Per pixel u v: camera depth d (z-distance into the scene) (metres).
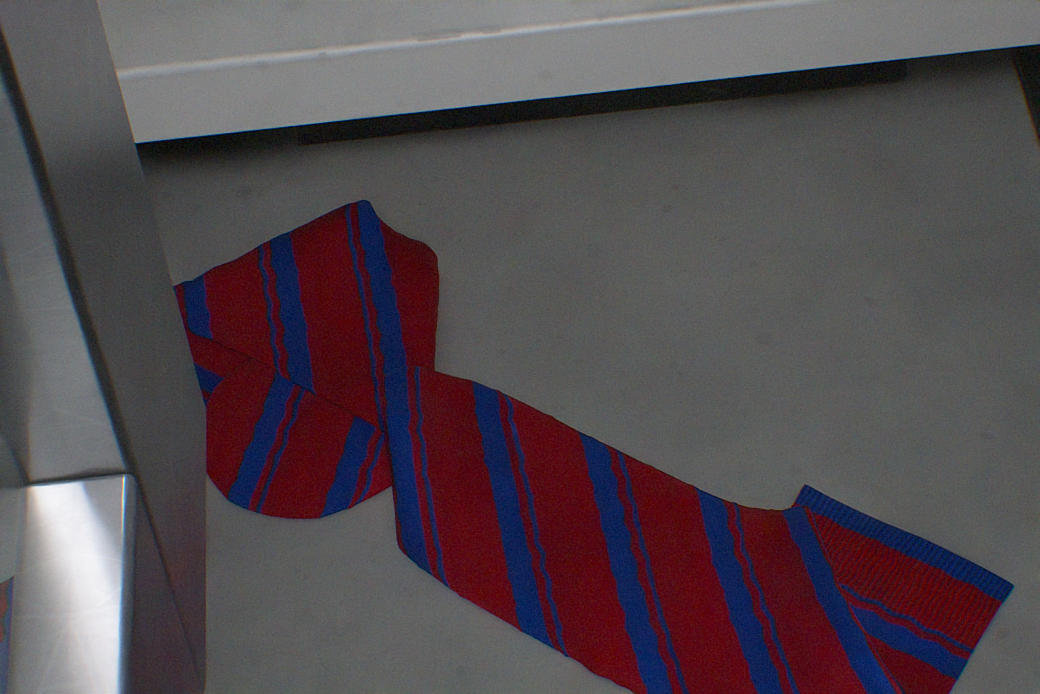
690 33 0.610
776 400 1.012
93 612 0.355
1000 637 0.931
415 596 0.961
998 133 1.103
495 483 0.986
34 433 0.364
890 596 0.943
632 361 1.031
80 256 0.344
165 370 0.414
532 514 0.979
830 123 1.114
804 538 0.929
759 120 1.118
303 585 0.968
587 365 1.031
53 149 0.333
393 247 1.071
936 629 0.932
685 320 1.044
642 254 1.070
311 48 0.606
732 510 0.972
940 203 1.077
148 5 0.620
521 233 1.083
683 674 0.926
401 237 1.076
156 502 0.388
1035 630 0.932
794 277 1.055
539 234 1.082
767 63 0.620
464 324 1.051
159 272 0.420
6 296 0.341
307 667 0.943
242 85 0.610
